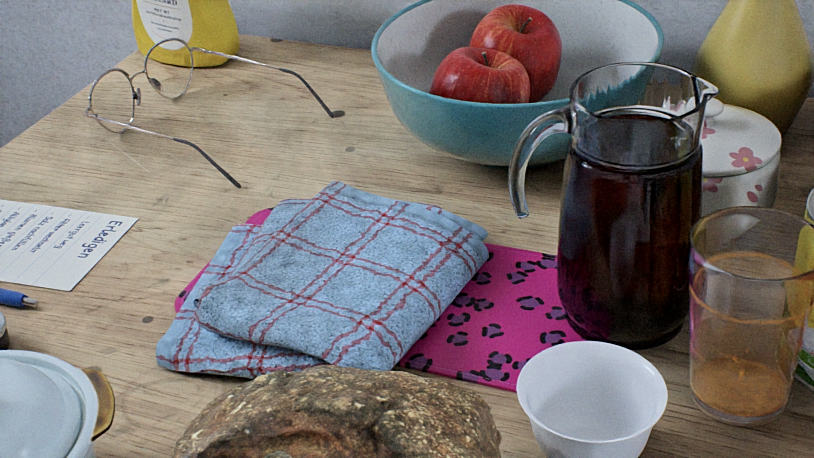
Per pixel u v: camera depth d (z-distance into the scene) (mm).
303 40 1080
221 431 507
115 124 869
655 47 811
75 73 1221
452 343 667
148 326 705
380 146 878
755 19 790
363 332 627
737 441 592
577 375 598
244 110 943
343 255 696
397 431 492
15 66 1250
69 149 904
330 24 1058
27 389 548
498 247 748
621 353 587
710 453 586
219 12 996
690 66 944
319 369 541
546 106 739
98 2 1154
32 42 1220
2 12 1213
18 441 523
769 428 598
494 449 535
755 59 794
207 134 912
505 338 668
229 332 647
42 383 556
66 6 1173
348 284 670
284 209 769
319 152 876
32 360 595
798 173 805
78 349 690
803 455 582
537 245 751
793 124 863
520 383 571
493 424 557
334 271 682
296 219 727
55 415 545
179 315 701
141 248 779
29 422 532
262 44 1053
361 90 961
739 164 683
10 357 597
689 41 932
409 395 520
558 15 912
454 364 652
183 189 841
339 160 863
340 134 898
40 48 1221
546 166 836
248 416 508
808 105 886
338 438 492
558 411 601
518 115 744
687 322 674
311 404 500
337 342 621
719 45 809
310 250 702
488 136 762
